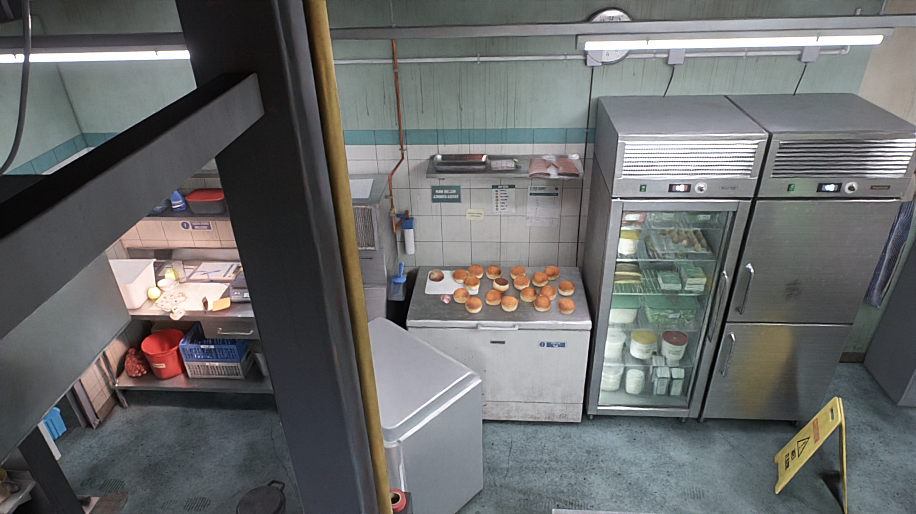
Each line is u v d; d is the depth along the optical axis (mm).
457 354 3685
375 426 1245
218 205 3988
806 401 3642
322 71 870
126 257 4371
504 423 3977
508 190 3871
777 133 2823
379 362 3067
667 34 2339
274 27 791
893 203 2949
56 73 3666
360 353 1142
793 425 3872
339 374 1107
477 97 3576
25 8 1138
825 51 3278
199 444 3913
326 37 851
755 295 3283
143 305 3825
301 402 1147
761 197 3024
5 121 3291
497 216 3976
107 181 513
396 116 3675
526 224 3988
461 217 4000
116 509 3499
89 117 3834
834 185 2918
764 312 3335
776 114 3072
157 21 3490
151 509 3491
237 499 3530
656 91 3478
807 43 2329
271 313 1041
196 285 4010
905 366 3900
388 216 3711
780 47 3304
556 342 3575
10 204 457
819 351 3443
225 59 818
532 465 3669
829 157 2861
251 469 3719
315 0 821
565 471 3621
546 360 3656
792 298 3274
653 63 3399
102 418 4122
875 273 3921
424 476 2976
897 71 3321
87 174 507
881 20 2270
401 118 3679
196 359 4056
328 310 1032
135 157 552
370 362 1162
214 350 4009
